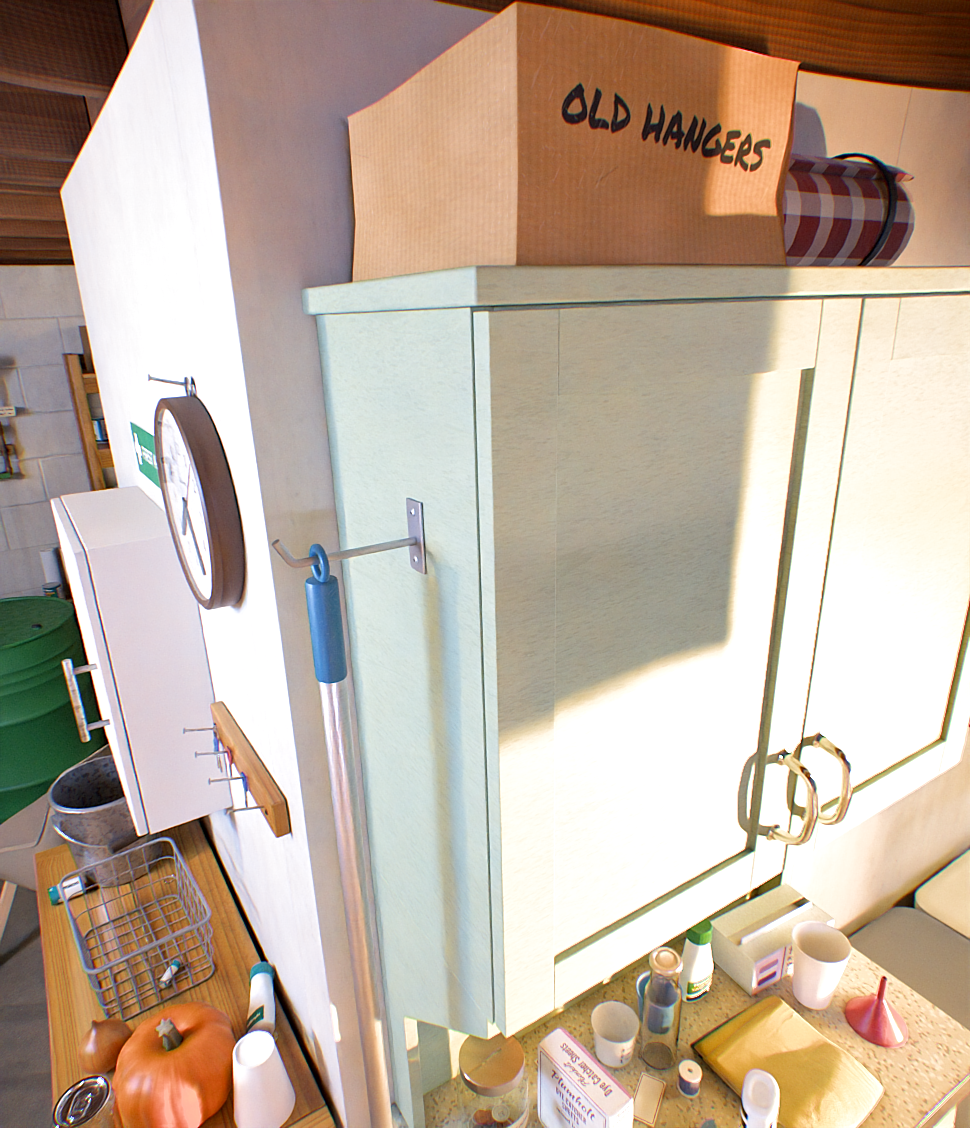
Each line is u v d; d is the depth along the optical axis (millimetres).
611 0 769
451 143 508
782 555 694
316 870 865
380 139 579
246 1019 1187
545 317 475
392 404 588
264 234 643
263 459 697
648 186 526
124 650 1091
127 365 1220
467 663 573
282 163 634
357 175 620
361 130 600
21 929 2569
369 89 654
